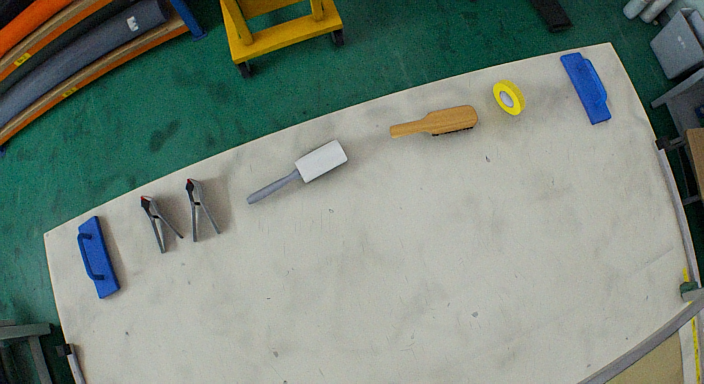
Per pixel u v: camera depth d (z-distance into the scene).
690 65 1.540
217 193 0.844
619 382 0.753
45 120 1.808
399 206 0.834
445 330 0.791
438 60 1.802
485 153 0.850
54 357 1.583
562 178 0.839
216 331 0.796
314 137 0.860
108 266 0.801
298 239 0.826
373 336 0.792
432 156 0.850
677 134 1.739
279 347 0.790
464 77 0.880
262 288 0.810
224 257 0.821
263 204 0.838
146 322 0.798
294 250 0.822
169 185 0.849
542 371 0.770
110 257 0.823
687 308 0.645
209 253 0.823
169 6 1.716
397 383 0.775
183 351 0.788
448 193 0.837
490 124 0.860
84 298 0.807
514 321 0.790
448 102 0.870
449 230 0.824
